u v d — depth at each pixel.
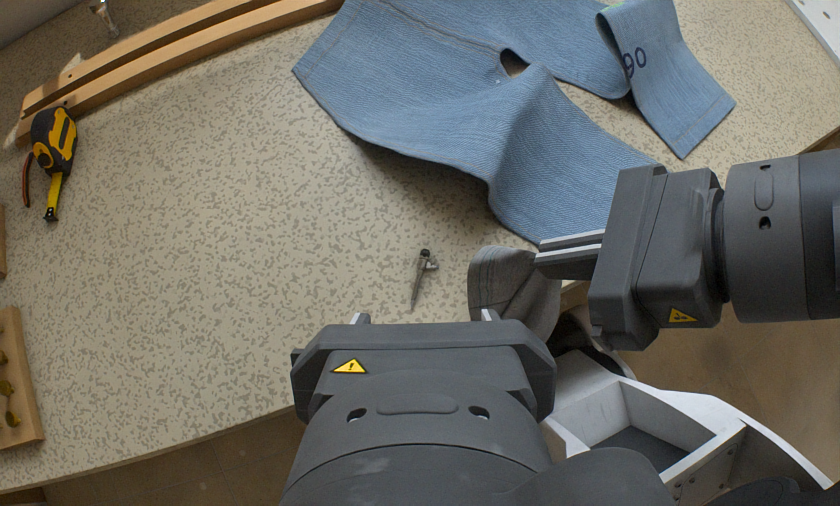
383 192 0.462
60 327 0.382
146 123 0.479
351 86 0.505
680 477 0.307
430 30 0.538
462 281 0.433
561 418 0.460
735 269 0.210
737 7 0.628
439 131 0.447
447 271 0.436
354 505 0.093
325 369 0.194
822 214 0.178
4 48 0.524
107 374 0.371
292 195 0.456
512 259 0.350
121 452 0.343
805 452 1.063
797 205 0.188
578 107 0.504
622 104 0.524
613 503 0.079
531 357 0.213
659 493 0.081
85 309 0.393
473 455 0.111
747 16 0.622
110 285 0.405
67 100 0.464
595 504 0.080
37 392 0.351
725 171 0.500
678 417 0.376
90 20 0.543
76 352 0.375
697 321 0.244
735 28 0.605
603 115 0.515
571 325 1.012
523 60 0.524
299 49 0.527
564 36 0.554
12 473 0.309
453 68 0.519
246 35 0.523
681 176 0.272
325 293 0.421
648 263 0.253
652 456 0.390
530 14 0.561
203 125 0.481
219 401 0.375
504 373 0.187
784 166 0.206
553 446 0.436
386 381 0.148
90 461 0.334
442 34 0.536
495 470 0.108
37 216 0.425
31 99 0.463
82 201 0.437
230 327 0.402
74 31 0.535
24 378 0.344
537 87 0.467
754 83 0.562
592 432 0.463
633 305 0.254
